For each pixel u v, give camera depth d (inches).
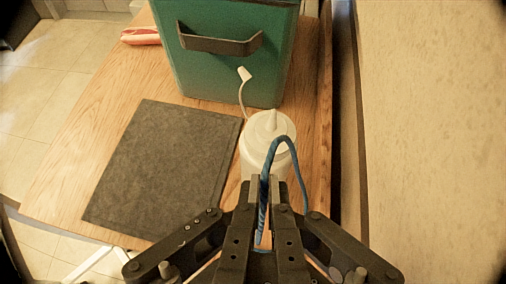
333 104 19.06
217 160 16.05
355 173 12.08
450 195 5.42
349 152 13.50
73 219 13.70
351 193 12.15
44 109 59.05
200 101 18.57
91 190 14.69
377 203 9.20
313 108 18.79
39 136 55.00
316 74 20.61
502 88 4.24
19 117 57.42
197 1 11.49
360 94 13.20
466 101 5.33
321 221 5.18
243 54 12.49
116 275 41.81
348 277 4.20
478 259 4.14
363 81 13.02
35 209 13.74
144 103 18.05
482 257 4.05
